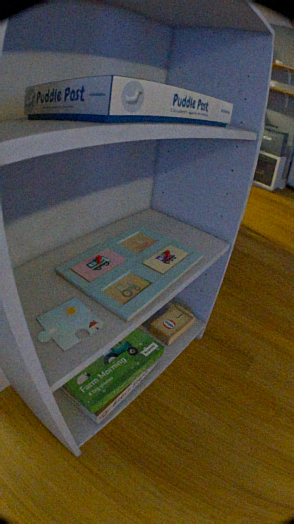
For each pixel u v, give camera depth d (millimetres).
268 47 371
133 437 608
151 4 313
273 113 2462
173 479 508
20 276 494
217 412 687
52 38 299
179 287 526
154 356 624
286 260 1448
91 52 379
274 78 2195
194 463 550
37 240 536
